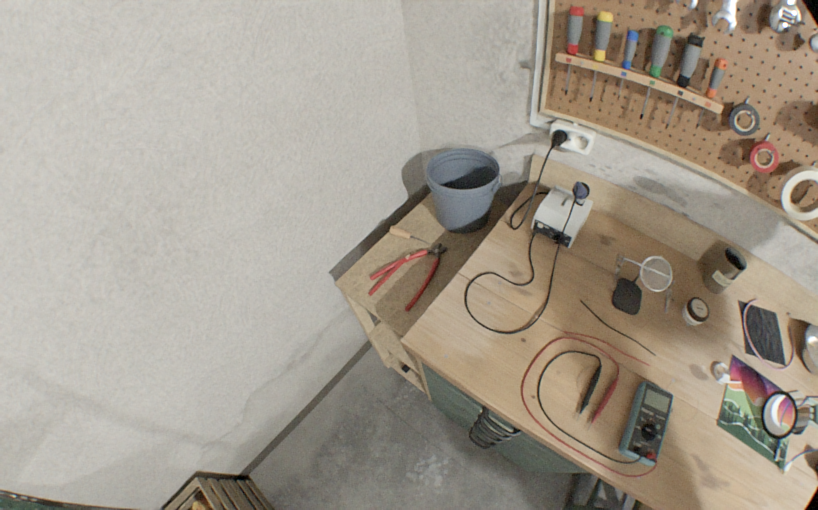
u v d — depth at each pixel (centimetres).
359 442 124.9
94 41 27.3
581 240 69.7
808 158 24.8
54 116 27.5
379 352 129.3
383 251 94.2
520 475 104.5
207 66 45.3
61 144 30.4
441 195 82.5
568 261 66.5
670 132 47.0
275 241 79.7
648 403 40.6
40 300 34.5
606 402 44.4
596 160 67.5
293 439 128.4
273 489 112.6
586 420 44.2
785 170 30.2
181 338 66.5
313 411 136.9
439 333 60.8
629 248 65.5
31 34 18.2
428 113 96.7
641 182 61.6
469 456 114.1
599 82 51.9
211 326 73.2
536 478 102.1
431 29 72.0
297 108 66.0
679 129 45.0
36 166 27.9
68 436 43.3
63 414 41.9
